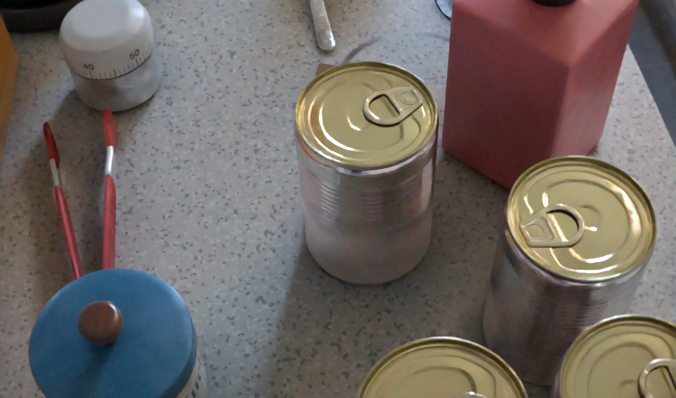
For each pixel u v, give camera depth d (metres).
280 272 0.544
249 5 0.683
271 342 0.517
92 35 0.581
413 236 0.512
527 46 0.474
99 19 0.590
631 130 0.599
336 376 0.503
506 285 0.448
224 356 0.513
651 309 0.520
